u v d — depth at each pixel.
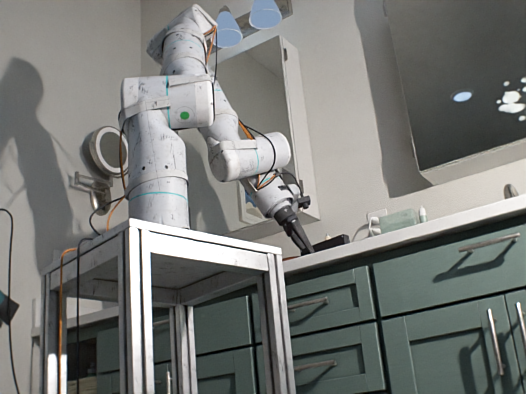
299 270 1.625
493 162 1.936
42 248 2.270
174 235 1.149
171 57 1.531
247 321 1.680
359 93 2.328
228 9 2.650
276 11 2.485
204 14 1.751
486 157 1.896
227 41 2.675
